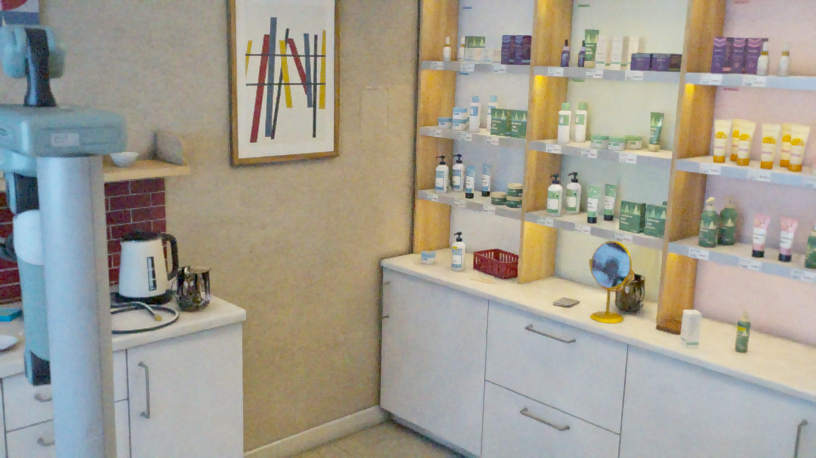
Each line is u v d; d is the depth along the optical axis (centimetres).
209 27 303.5
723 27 296.3
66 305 168.8
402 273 371.7
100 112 168.9
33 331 190.5
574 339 306.5
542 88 333.3
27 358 192.6
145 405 255.1
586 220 328.4
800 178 259.1
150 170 275.8
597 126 335.9
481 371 343.7
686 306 312.0
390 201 379.1
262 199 332.0
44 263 169.5
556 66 334.2
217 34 306.1
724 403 266.9
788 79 257.9
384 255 382.6
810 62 274.2
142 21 286.3
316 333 363.3
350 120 355.1
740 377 260.3
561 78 340.4
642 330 294.1
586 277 349.3
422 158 383.1
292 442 363.5
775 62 282.2
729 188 299.3
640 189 325.3
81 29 273.2
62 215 164.8
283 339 351.6
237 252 328.5
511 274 359.9
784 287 289.7
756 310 297.9
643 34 316.0
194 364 264.1
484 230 387.8
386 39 360.6
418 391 374.1
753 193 293.2
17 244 184.1
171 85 297.5
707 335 291.1
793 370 261.6
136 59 287.2
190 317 263.3
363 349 384.1
